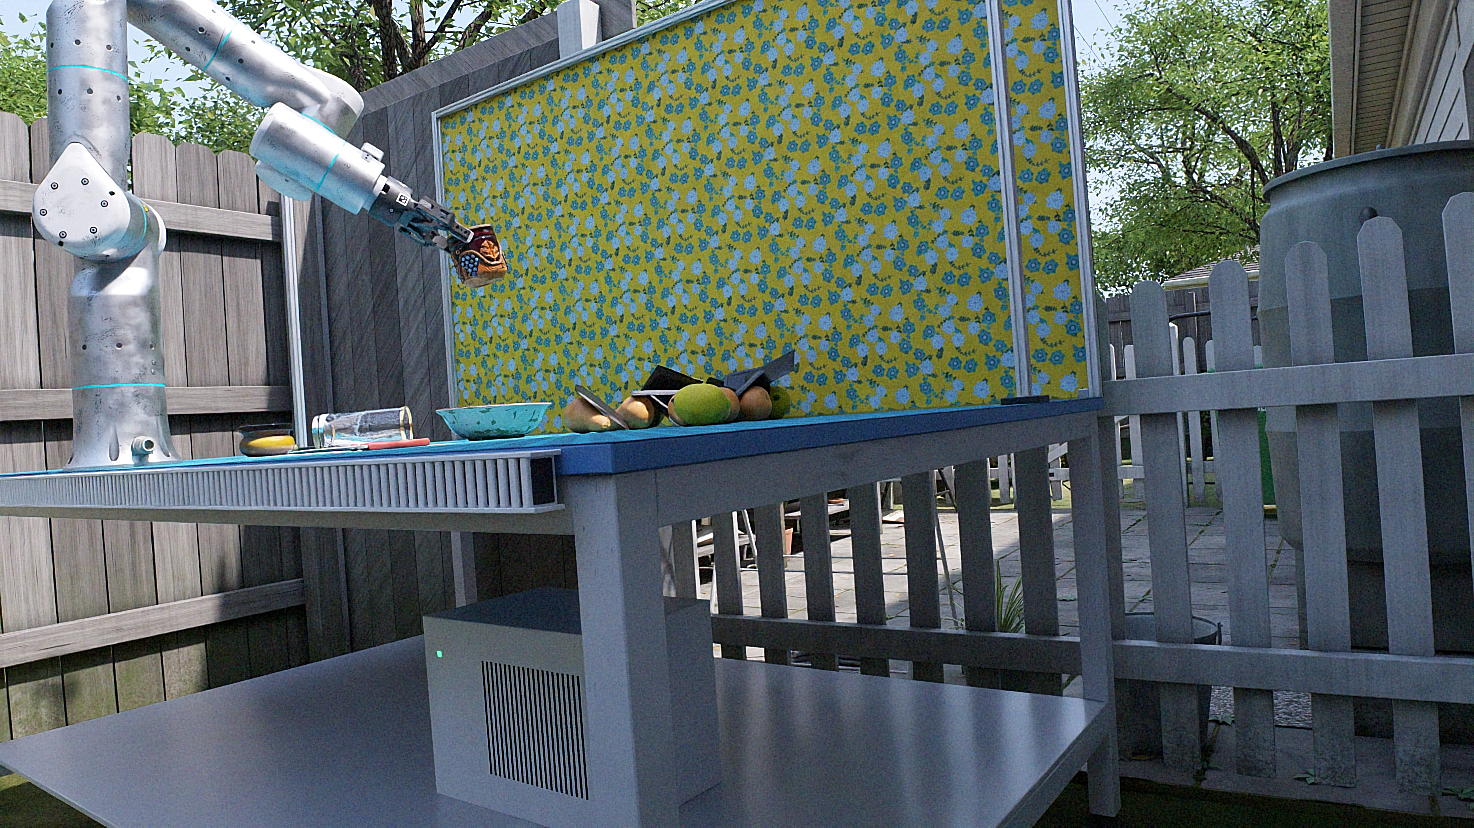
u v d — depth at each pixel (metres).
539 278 2.573
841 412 2.031
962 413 1.165
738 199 2.170
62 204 1.255
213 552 2.986
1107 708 1.657
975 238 1.838
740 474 0.794
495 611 1.452
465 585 2.737
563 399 2.535
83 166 1.263
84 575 2.663
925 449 1.094
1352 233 1.898
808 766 1.468
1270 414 2.144
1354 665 1.602
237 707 2.007
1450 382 1.512
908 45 1.904
